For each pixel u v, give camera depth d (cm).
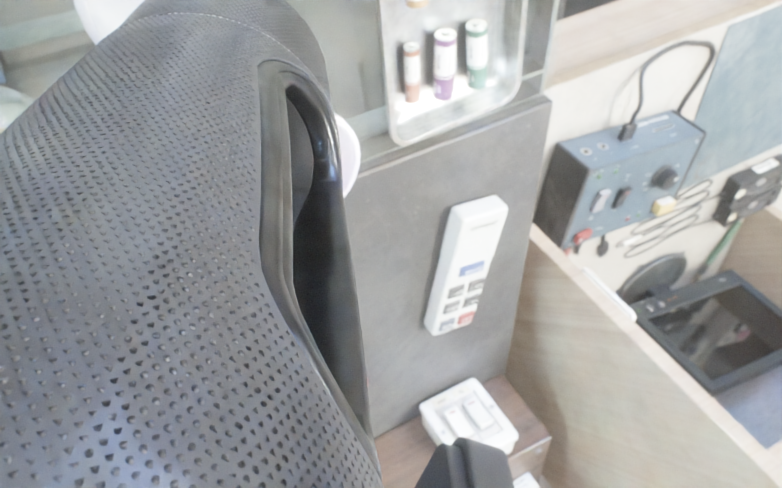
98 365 8.2
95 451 7.4
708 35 82.4
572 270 78.8
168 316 9.2
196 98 14.3
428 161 54.3
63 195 10.8
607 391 80.4
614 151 80.5
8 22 68.0
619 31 84.4
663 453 75.2
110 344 8.5
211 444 8.1
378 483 11.0
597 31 84.6
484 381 85.6
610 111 82.6
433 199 57.7
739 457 64.5
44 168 11.5
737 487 66.5
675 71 83.8
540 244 81.6
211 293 9.9
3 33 59.1
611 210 85.8
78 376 8.0
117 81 14.5
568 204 81.9
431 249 62.1
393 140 52.4
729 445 65.1
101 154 11.9
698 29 81.5
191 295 9.7
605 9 88.1
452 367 79.0
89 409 7.8
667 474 76.1
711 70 87.5
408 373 74.8
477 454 7.9
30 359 8.1
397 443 80.1
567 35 84.2
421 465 78.2
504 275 71.4
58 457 7.2
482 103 50.6
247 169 12.9
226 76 15.6
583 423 88.6
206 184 11.9
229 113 14.2
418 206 57.3
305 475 8.9
